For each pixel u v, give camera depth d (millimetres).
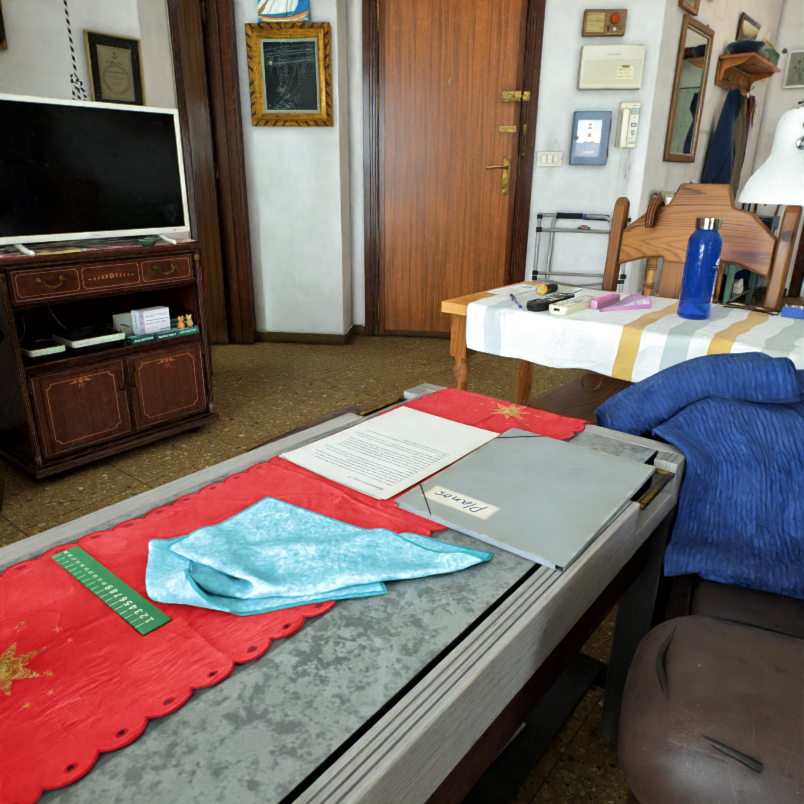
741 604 882
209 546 728
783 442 989
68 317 2513
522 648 637
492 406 1212
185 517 812
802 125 1183
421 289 4089
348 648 594
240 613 631
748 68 4656
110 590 666
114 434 2316
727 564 925
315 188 3690
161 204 2331
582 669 1189
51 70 2327
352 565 693
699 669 525
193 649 589
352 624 626
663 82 3628
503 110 3680
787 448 986
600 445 1046
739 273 5363
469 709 568
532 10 3483
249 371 3441
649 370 1370
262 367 3514
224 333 3927
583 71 3502
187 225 2427
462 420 1142
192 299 2482
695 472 1006
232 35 3413
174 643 596
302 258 3838
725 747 466
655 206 1721
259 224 3799
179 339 2439
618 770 1161
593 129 3596
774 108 5479
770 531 989
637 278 4018
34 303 2015
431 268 4036
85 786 458
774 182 1206
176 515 816
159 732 503
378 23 3593
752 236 1623
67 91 2384
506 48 3572
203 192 3652
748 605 880
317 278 3869
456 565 707
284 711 524
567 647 832
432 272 4044
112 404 2280
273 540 759
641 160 3682
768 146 5577
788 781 448
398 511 833
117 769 472
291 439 1055
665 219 1745
